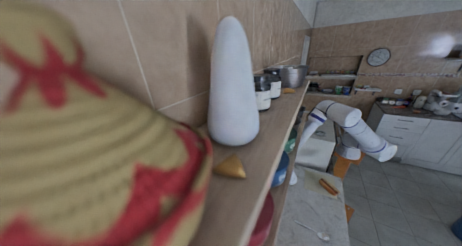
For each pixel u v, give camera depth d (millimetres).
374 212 1774
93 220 71
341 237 840
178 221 85
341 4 2385
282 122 380
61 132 77
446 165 2154
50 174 70
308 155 1357
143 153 94
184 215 90
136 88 235
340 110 893
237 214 173
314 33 2717
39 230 64
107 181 78
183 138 131
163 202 89
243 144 302
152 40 242
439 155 2152
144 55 236
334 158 2661
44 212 67
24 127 73
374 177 2232
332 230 875
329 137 1257
